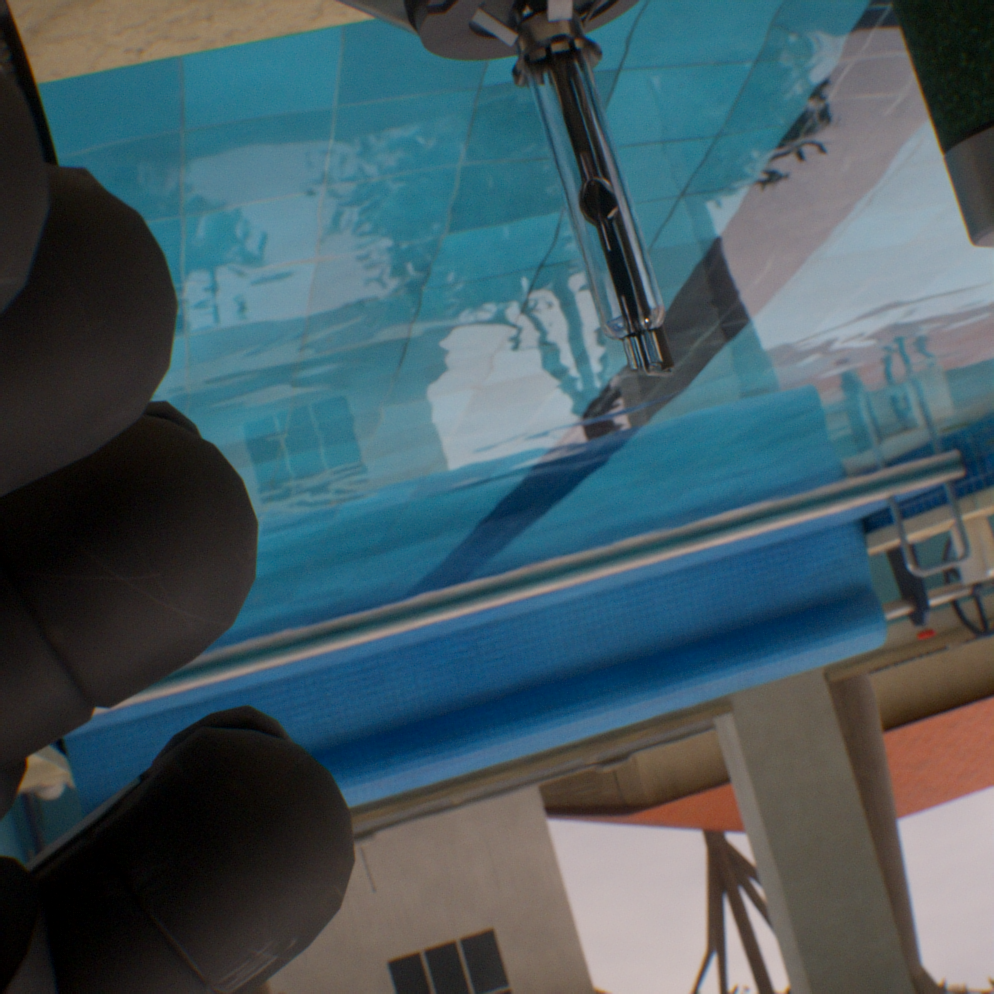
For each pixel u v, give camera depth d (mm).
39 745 126
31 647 120
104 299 102
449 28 220
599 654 4678
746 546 4582
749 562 4777
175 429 128
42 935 127
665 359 222
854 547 4868
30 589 120
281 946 133
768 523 4107
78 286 101
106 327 102
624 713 4671
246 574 129
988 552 4503
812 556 4832
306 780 136
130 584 121
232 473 129
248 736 138
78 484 122
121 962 128
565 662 4652
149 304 105
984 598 6762
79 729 4136
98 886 129
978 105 246
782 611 4825
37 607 120
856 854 6467
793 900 6383
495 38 228
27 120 78
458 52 229
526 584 3954
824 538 4837
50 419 103
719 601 4764
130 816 132
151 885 129
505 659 4601
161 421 129
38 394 101
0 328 99
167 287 108
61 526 121
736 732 6449
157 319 106
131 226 106
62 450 106
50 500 121
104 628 122
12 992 123
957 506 4235
